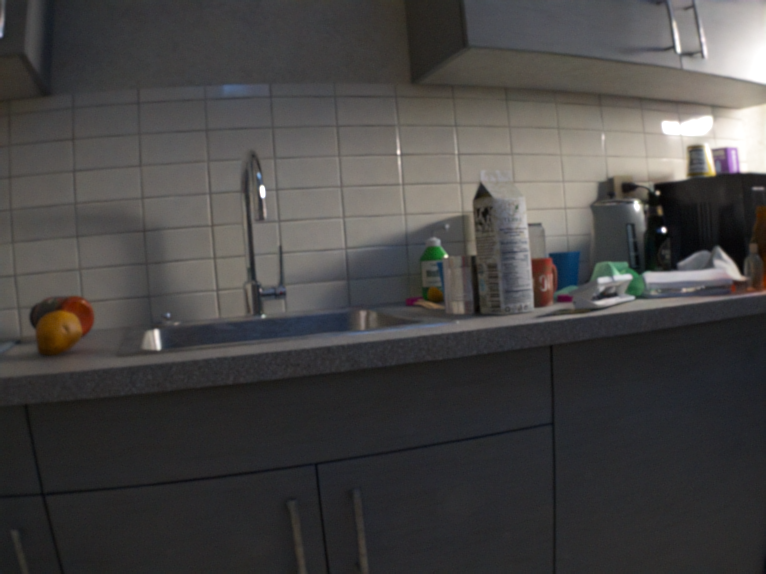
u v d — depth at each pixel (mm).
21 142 1300
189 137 1425
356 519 947
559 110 1728
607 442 1137
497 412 1060
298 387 953
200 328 1347
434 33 1424
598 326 1068
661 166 1852
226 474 924
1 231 1297
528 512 1091
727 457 1248
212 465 917
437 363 1021
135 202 1395
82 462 855
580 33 1370
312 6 1506
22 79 1155
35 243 1325
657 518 1192
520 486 1083
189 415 903
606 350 1124
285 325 1404
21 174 1305
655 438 1175
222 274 1467
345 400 977
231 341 1367
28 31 1024
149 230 1409
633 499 1167
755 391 1264
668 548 1210
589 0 1376
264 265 1497
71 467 850
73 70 1334
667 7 1407
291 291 1520
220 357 875
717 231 1548
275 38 1482
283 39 1489
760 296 1200
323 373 923
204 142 1437
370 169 1566
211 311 1463
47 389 800
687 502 1217
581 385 1111
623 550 1169
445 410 1030
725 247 1528
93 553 862
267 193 1490
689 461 1210
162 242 1419
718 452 1237
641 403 1158
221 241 1462
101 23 1346
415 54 1538
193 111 1424
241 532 934
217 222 1457
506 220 1145
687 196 1635
